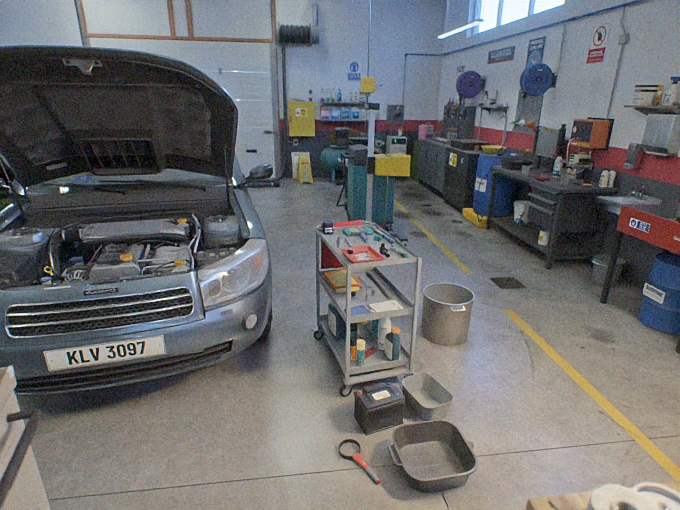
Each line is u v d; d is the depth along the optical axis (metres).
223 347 2.375
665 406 2.582
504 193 6.054
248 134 9.210
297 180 9.382
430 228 6.077
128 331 2.100
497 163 5.932
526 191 6.150
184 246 2.824
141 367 2.191
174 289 2.193
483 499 1.964
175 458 2.162
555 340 3.277
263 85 8.918
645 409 2.554
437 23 9.051
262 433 2.331
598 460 2.186
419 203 7.526
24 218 2.870
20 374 2.021
